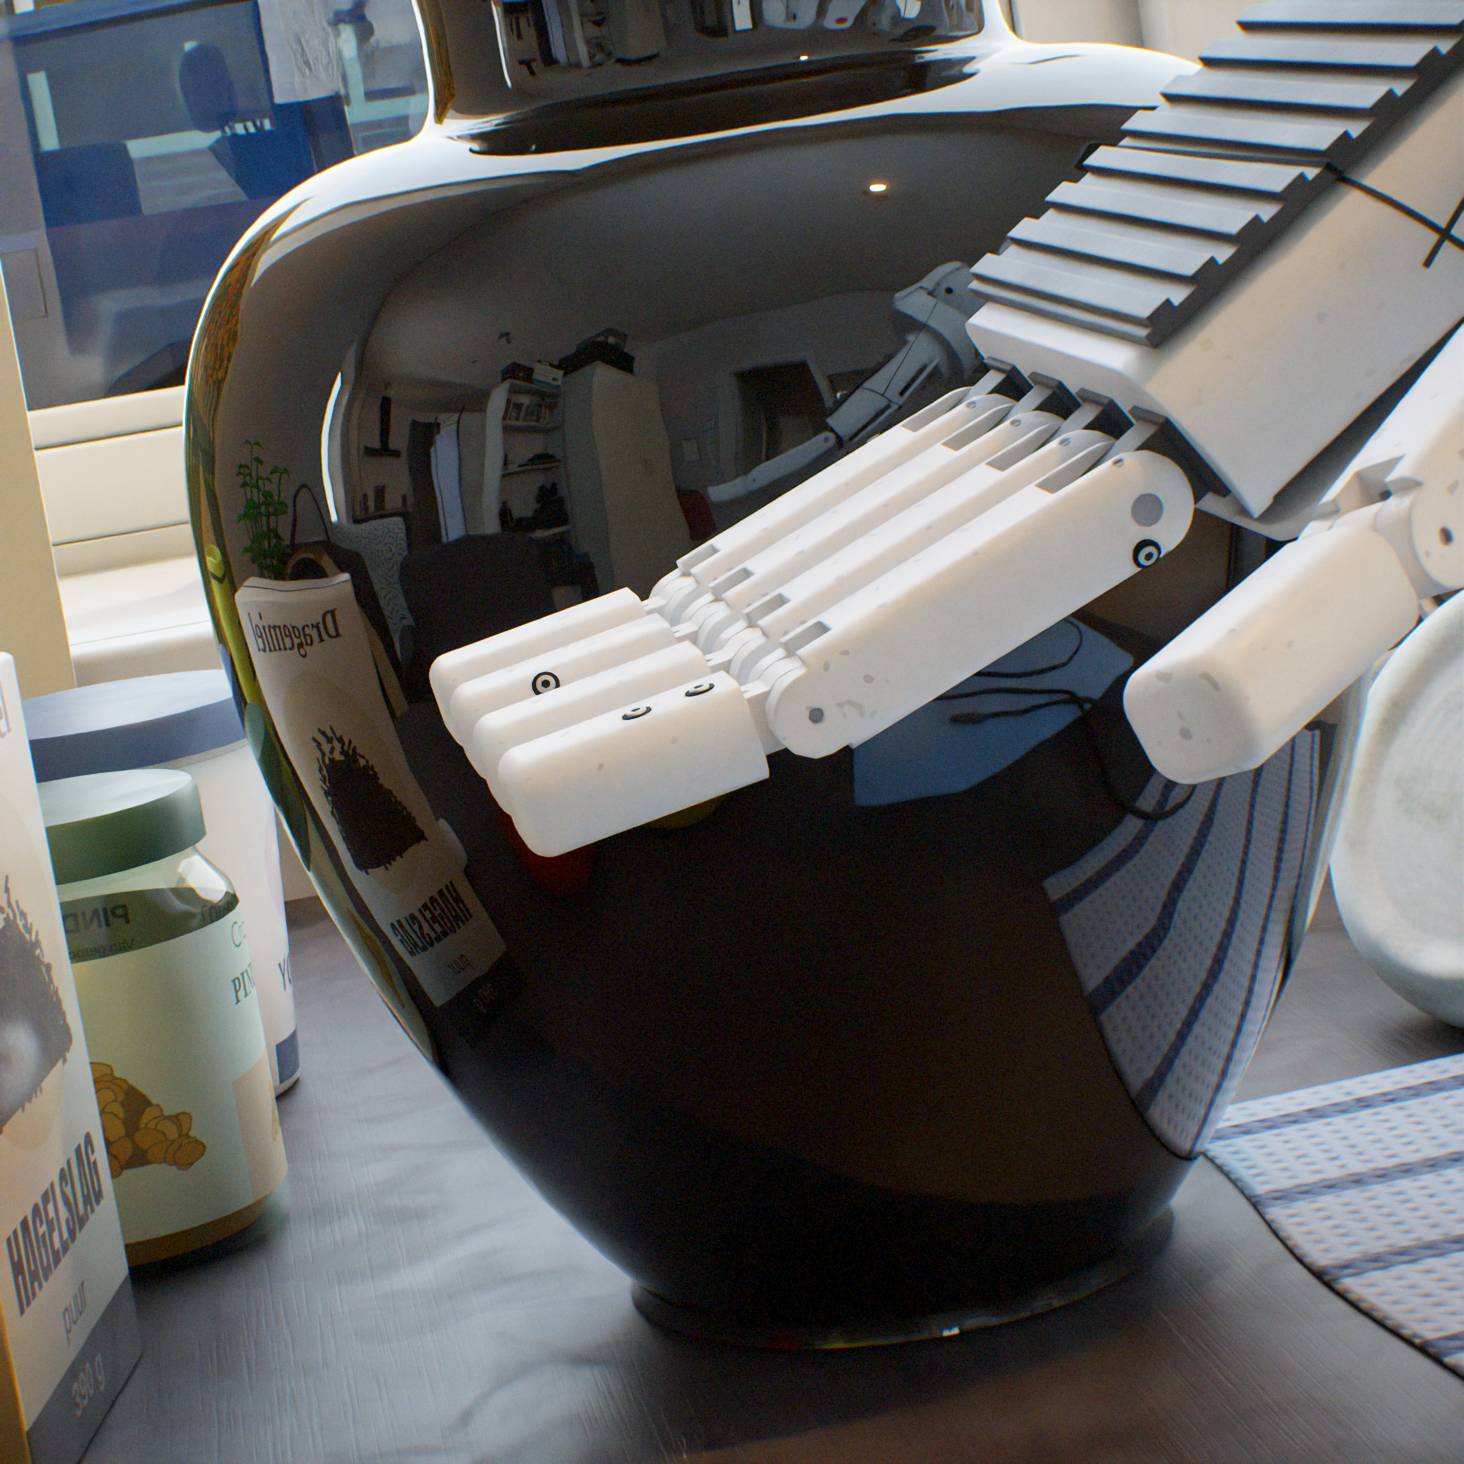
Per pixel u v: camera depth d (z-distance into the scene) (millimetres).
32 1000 724
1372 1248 712
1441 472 331
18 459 1183
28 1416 681
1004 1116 666
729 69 663
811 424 609
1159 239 423
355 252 650
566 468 617
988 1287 700
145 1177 820
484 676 443
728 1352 716
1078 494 401
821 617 409
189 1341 778
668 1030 655
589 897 645
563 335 618
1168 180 437
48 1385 697
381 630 645
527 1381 718
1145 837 646
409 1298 783
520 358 620
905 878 633
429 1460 683
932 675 401
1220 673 309
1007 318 451
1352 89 408
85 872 813
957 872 634
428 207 644
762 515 465
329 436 645
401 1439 697
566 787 396
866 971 642
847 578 419
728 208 617
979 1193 677
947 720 622
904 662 400
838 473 463
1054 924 645
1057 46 679
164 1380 755
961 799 628
